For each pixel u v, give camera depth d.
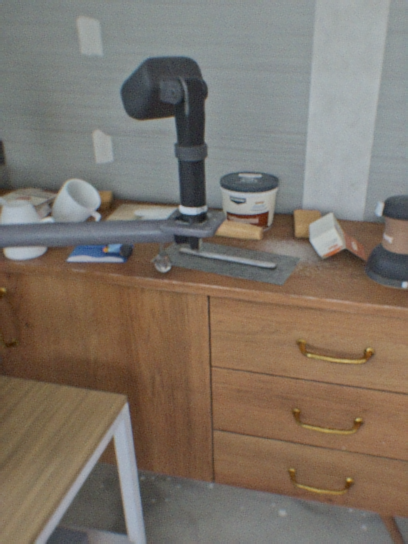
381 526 1.383
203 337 1.048
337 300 0.936
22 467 0.828
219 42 1.170
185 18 1.161
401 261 0.970
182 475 1.252
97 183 1.394
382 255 0.989
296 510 1.421
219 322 1.023
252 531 1.361
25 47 1.263
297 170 1.270
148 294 1.026
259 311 0.992
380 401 1.034
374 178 1.241
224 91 1.217
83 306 1.072
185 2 1.146
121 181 1.377
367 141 1.205
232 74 1.196
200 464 1.222
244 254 1.097
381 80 1.140
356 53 1.124
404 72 1.124
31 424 0.913
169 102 0.510
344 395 1.045
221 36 1.163
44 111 1.329
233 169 1.301
